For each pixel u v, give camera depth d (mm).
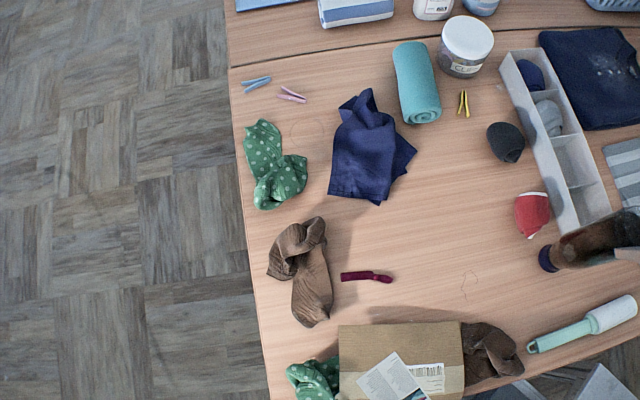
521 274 673
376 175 730
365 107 736
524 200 664
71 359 1435
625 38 813
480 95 785
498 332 625
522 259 680
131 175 1653
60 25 1990
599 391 611
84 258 1559
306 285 693
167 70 1804
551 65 777
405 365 618
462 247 697
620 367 1254
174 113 1727
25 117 1811
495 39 826
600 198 700
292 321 682
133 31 1906
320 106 801
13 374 1425
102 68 1850
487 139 728
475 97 784
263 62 845
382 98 797
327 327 675
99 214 1612
